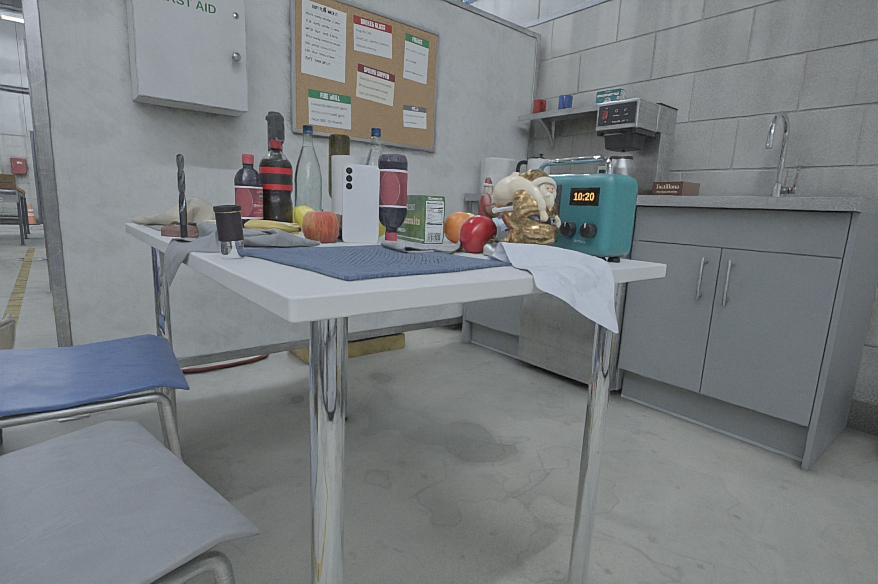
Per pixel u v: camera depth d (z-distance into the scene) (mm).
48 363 1066
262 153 2006
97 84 1620
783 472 1572
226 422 1744
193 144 1836
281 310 435
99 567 491
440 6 2443
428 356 2622
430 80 2458
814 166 1963
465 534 1204
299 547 1131
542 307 2353
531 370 2469
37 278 4372
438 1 2430
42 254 5993
